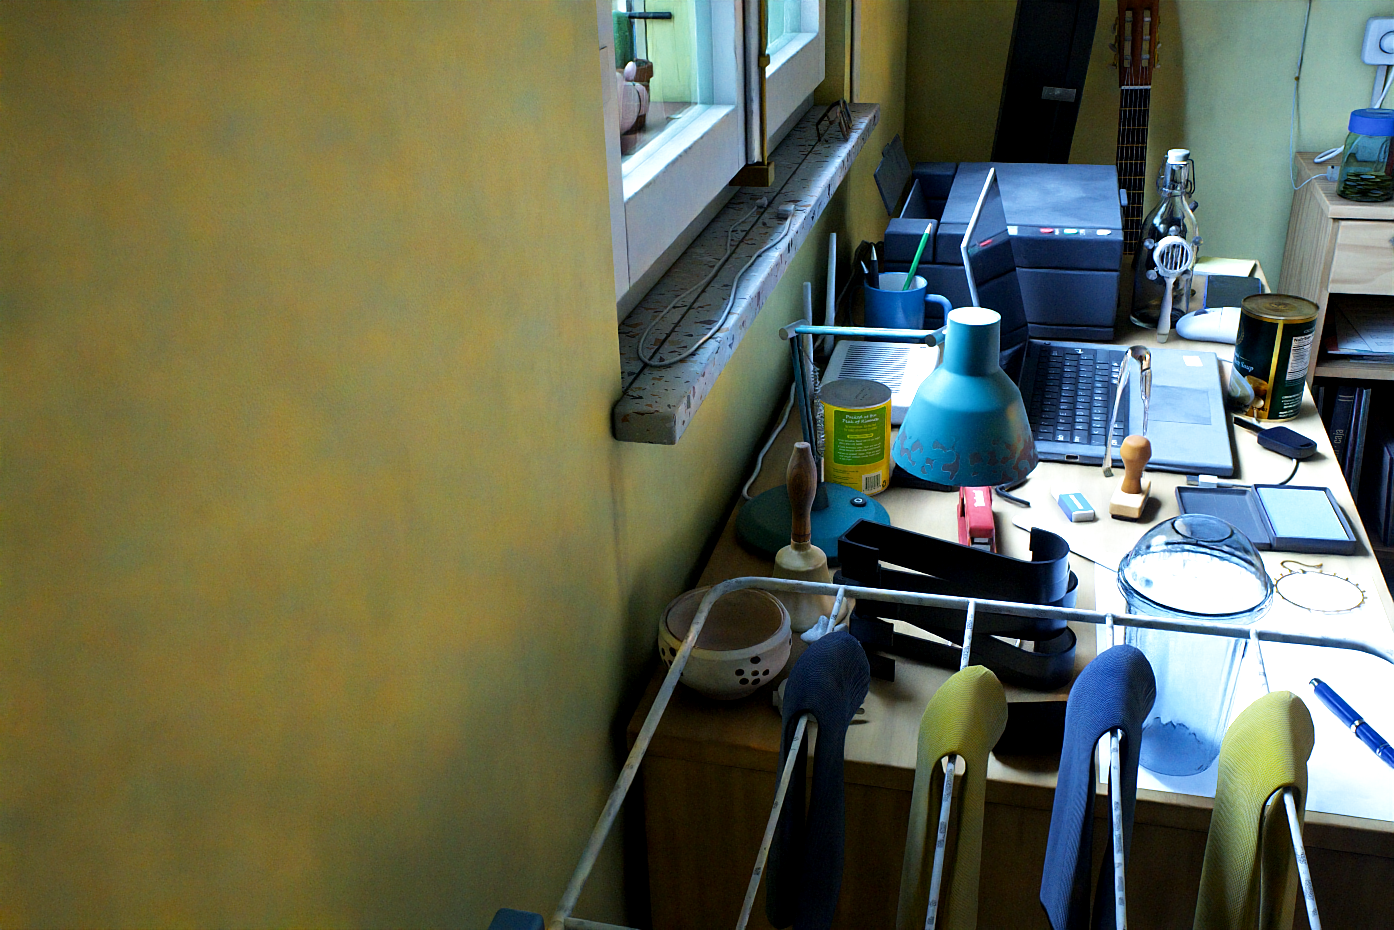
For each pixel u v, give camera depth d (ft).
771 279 4.148
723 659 3.260
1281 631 2.627
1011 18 8.596
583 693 3.161
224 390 1.650
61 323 1.364
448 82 2.189
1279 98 8.402
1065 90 7.743
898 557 3.473
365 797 2.109
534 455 2.715
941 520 4.239
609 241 3.074
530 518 2.722
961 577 3.380
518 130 2.494
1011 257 5.311
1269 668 3.450
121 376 1.461
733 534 4.207
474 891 2.591
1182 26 8.360
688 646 2.663
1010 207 5.830
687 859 3.473
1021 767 3.134
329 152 1.845
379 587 2.097
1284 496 4.201
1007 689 3.413
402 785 2.237
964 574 3.370
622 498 3.342
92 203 1.394
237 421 1.682
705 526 4.257
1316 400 7.975
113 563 1.473
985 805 3.146
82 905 1.469
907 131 9.088
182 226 1.543
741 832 3.383
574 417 2.936
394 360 2.084
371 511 2.051
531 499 2.719
